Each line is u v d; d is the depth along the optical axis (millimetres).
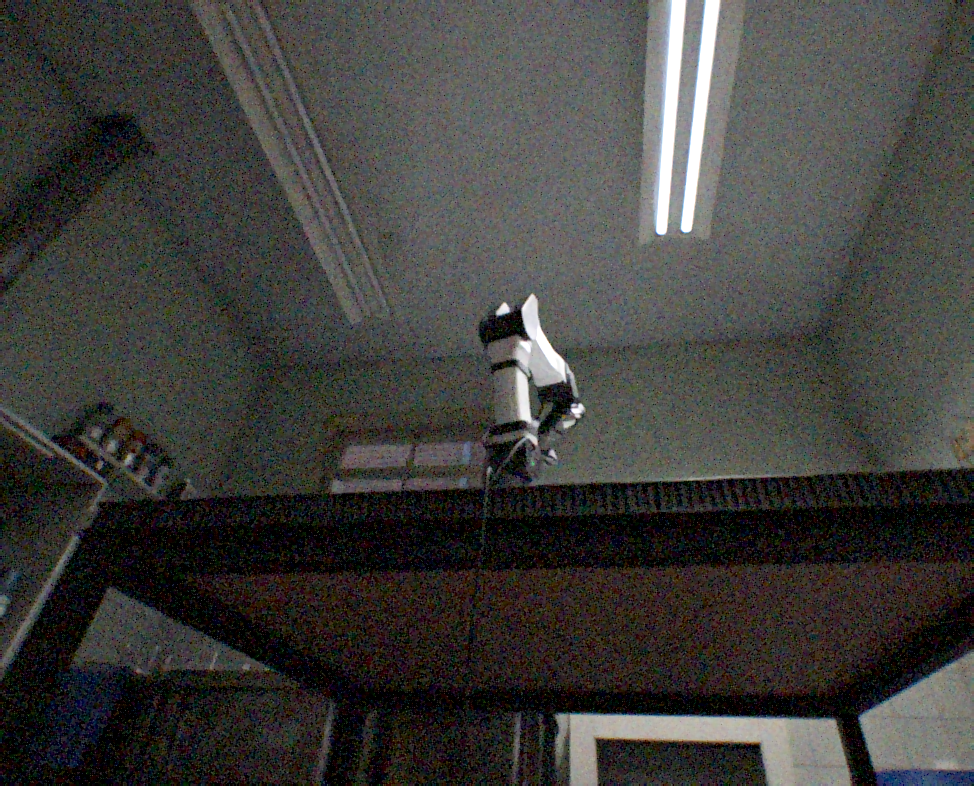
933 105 2028
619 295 2966
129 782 1644
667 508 658
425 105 2242
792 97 2156
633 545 675
